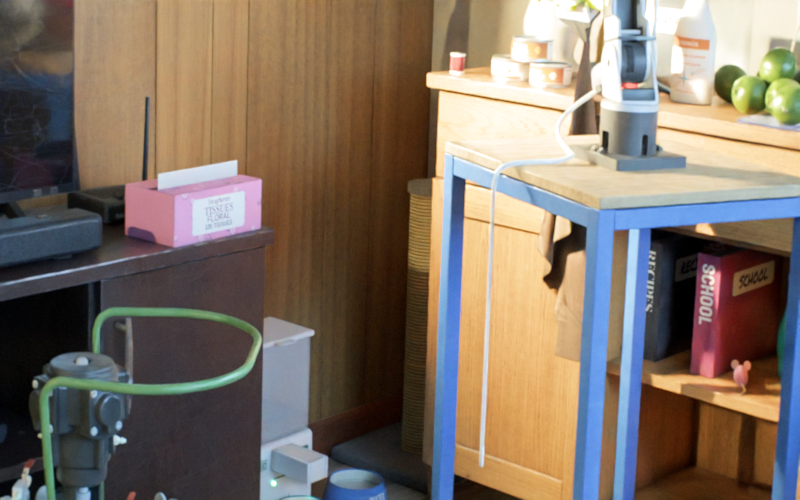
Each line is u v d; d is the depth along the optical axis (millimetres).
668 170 2503
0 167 2619
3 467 2466
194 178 2727
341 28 3493
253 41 3290
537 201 2416
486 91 3115
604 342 2312
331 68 3486
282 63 3365
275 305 3453
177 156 3170
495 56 3201
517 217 3117
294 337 3217
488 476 3239
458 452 3286
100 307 2541
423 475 3486
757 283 3063
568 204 2340
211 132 3235
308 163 3471
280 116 3383
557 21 3228
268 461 3204
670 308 3074
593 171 2461
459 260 2684
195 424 2739
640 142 2514
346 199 3585
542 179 2398
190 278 2681
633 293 2881
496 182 2523
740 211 2396
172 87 3135
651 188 2349
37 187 2683
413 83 3712
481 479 3253
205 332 2727
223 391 2781
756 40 3183
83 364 1981
